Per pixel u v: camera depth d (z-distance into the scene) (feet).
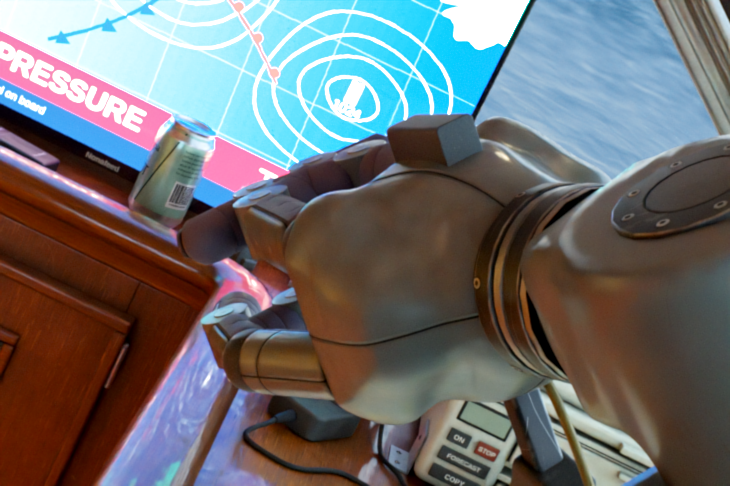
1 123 6.519
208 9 6.273
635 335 1.350
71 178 6.280
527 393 1.813
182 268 5.787
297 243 1.735
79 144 6.433
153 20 6.299
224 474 4.483
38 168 5.866
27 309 5.869
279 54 6.292
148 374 5.966
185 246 2.005
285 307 2.065
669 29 6.803
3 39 6.360
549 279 1.465
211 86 6.340
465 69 6.251
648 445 1.442
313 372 1.844
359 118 6.324
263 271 6.312
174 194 6.140
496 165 1.694
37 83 6.389
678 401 1.358
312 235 1.722
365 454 5.081
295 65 6.296
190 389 4.649
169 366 4.815
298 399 4.988
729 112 6.860
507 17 6.194
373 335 1.664
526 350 1.581
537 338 1.571
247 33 6.282
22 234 5.882
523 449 1.832
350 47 6.265
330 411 5.019
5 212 5.858
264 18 6.264
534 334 1.569
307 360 1.853
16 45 6.361
